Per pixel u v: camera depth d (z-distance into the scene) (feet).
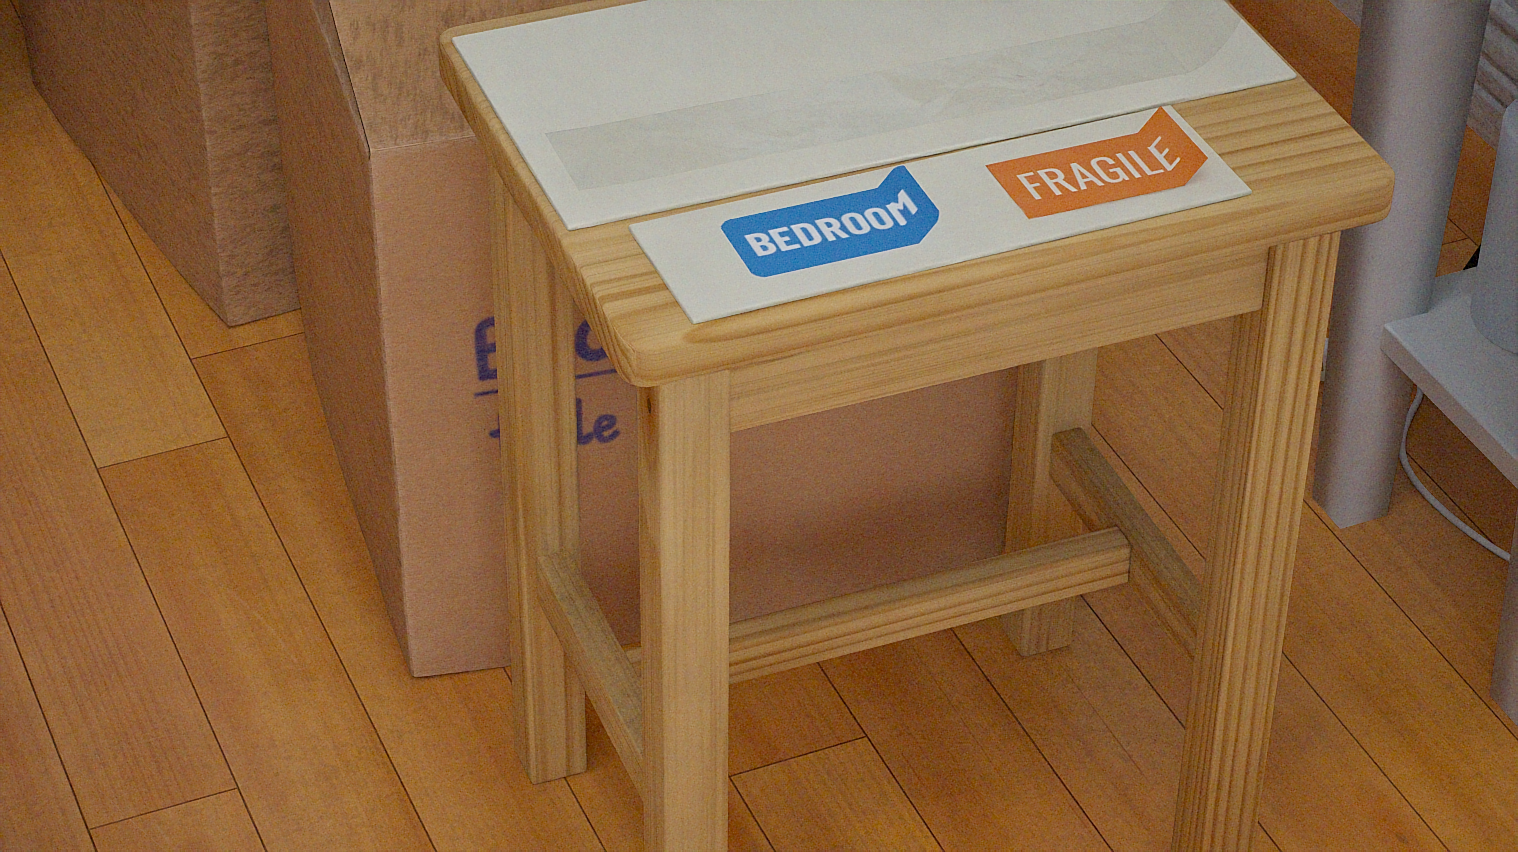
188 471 6.550
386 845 5.733
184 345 6.882
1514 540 5.843
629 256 4.566
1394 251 6.036
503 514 5.874
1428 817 5.813
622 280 4.520
